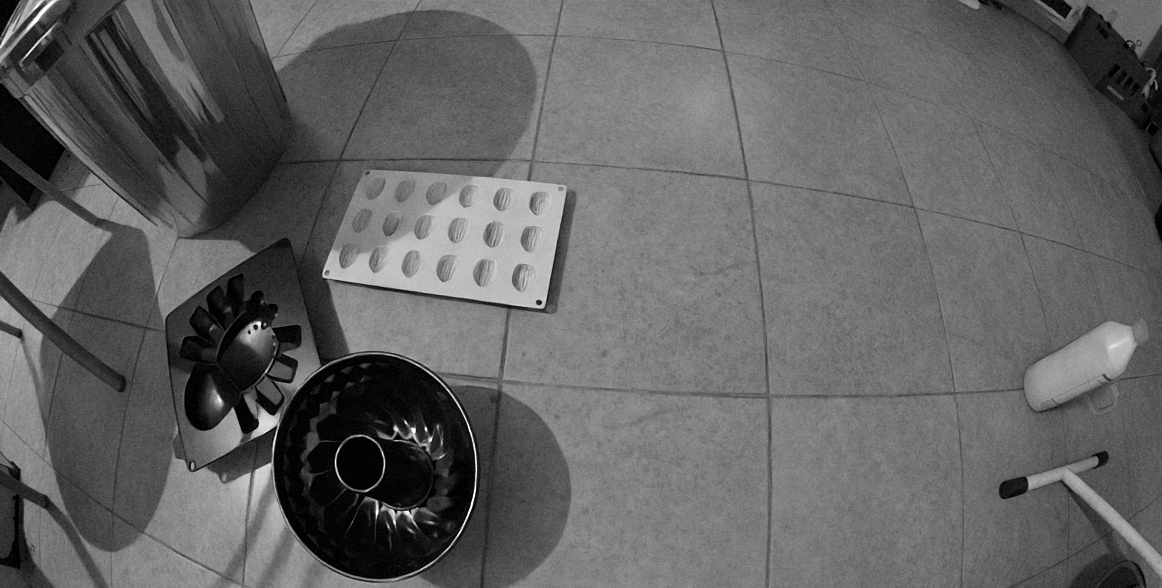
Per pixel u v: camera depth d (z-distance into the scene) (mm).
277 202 636
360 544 422
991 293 606
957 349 564
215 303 531
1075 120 905
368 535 440
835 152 705
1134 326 318
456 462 490
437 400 482
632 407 529
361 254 580
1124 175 839
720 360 554
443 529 452
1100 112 995
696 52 793
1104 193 770
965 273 619
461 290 563
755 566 453
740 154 689
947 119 781
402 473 414
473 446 406
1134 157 919
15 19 143
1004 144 775
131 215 630
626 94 734
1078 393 422
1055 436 498
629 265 603
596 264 602
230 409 496
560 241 615
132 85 336
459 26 815
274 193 644
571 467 499
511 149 678
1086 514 431
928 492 480
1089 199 745
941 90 825
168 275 579
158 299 560
